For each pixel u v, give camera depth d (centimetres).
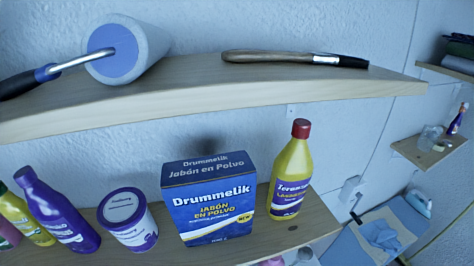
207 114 37.9
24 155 29.6
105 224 26.5
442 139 66.0
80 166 35.7
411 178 107.3
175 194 25.9
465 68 33.4
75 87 13.8
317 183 62.7
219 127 40.3
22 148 28.7
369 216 96.7
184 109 11.2
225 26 29.9
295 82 12.2
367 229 88.7
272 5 29.5
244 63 18.3
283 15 30.9
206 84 10.9
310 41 34.9
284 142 47.5
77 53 24.8
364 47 38.6
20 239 28.1
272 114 42.0
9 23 17.2
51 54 23.0
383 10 34.1
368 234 85.6
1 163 28.0
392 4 33.6
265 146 46.5
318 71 15.3
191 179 26.9
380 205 103.0
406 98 54.2
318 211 43.0
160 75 14.3
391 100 51.9
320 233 37.3
